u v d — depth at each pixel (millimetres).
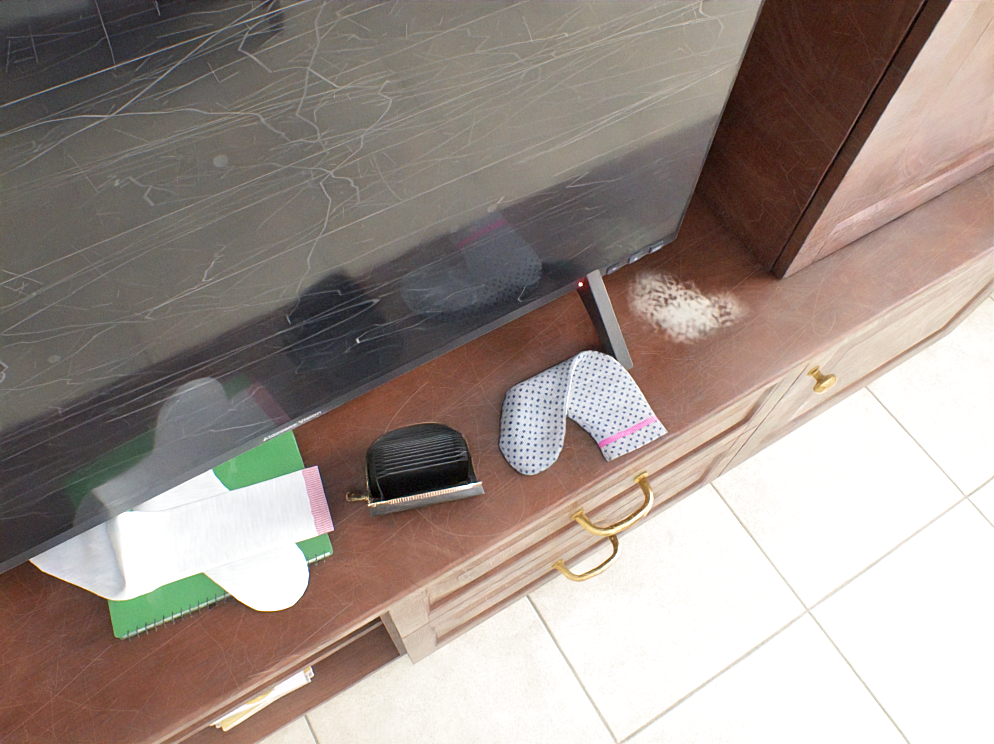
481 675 1222
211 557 729
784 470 1412
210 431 674
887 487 1402
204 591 717
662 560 1322
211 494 762
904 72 657
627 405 832
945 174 951
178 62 387
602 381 845
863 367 1235
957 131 847
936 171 943
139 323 520
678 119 682
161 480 694
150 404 597
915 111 747
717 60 642
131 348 535
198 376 602
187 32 377
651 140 685
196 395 620
